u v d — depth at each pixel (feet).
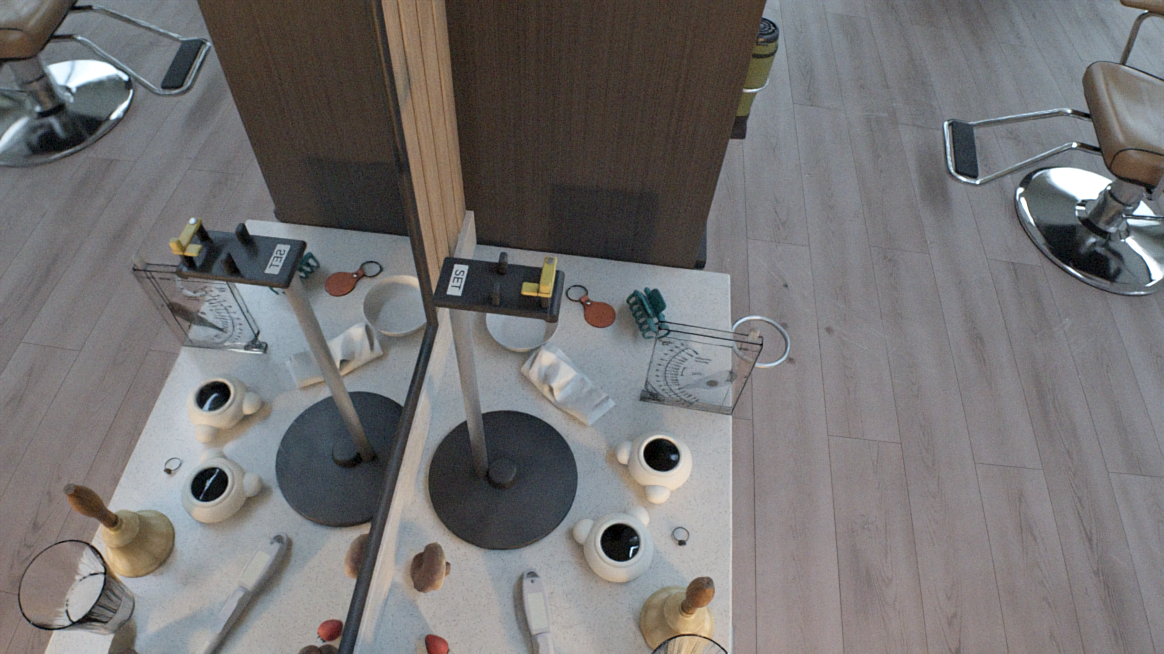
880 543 5.462
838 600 5.196
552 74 2.709
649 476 2.784
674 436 2.888
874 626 5.092
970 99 8.875
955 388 6.321
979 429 6.086
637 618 2.565
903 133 8.370
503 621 2.536
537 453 2.872
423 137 2.446
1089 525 5.598
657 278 3.480
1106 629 5.103
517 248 3.557
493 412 2.975
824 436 5.984
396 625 2.507
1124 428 6.152
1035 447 6.005
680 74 2.644
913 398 6.240
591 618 2.557
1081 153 8.406
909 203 7.673
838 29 9.608
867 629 5.078
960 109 8.733
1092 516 5.645
